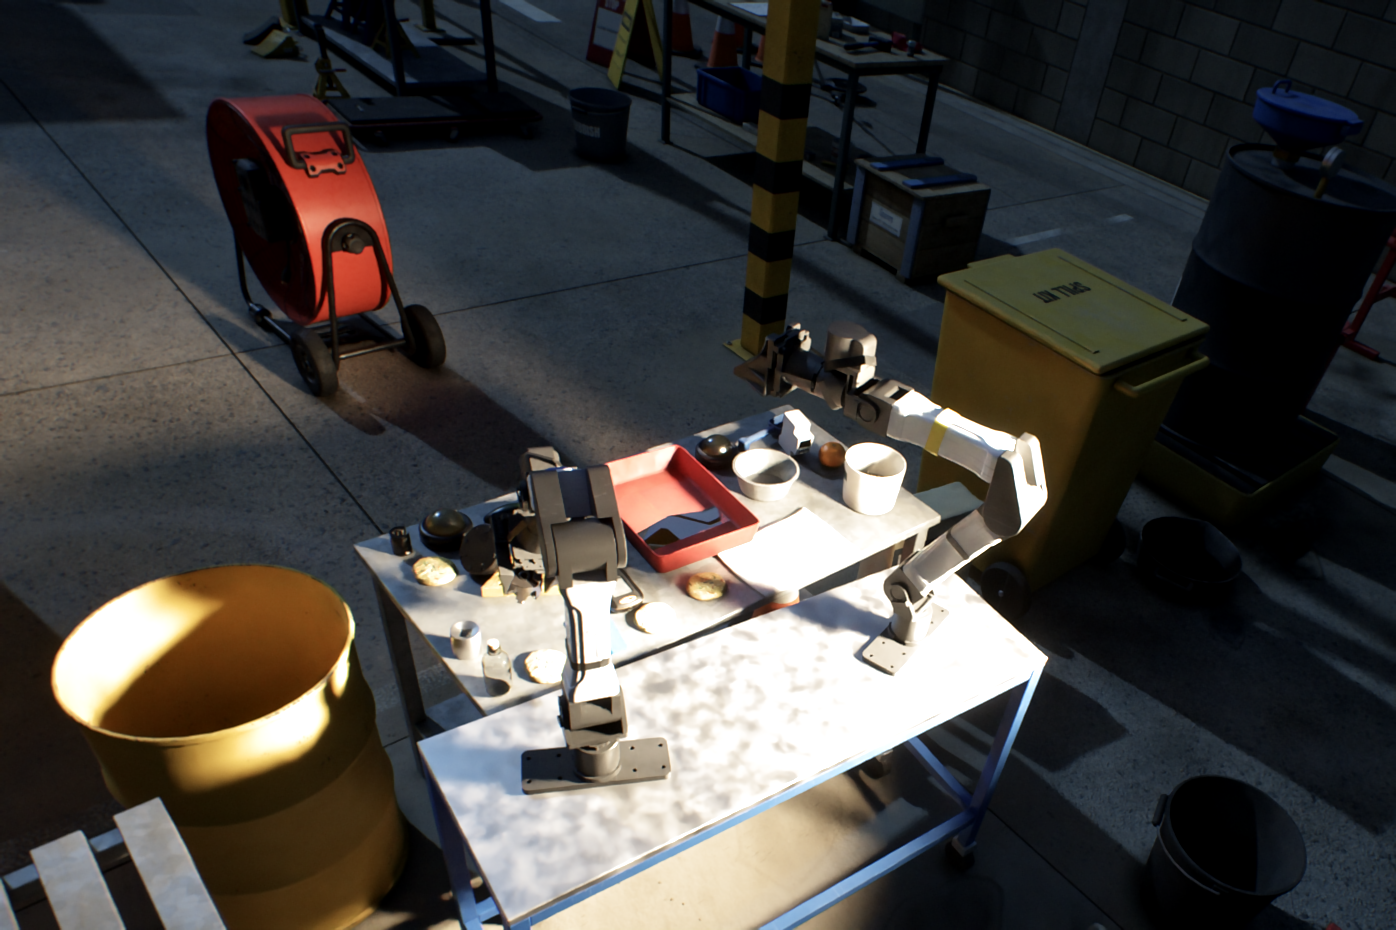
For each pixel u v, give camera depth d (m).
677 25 6.689
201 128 4.389
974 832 2.010
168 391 2.887
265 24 5.426
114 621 1.499
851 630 1.651
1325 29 5.437
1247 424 3.272
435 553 1.666
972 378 2.513
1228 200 2.984
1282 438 3.393
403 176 4.376
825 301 4.127
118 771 1.396
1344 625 3.010
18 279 3.200
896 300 4.258
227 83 4.865
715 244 4.386
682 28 6.705
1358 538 3.418
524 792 1.296
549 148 4.955
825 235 4.674
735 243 4.433
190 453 2.692
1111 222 5.593
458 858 1.498
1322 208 2.801
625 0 6.028
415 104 4.818
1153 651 2.758
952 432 1.374
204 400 2.884
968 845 2.039
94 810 1.860
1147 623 2.849
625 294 3.864
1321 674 2.809
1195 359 2.464
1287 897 2.187
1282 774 2.477
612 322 3.672
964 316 2.446
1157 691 2.634
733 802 1.347
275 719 1.392
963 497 2.416
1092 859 2.176
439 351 3.125
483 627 1.556
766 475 2.002
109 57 4.839
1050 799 2.287
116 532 2.418
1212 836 2.159
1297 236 2.865
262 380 3.010
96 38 5.004
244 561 2.418
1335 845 2.327
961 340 2.487
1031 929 2.015
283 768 1.460
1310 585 3.144
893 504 1.987
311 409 2.940
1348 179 3.090
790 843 2.074
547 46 6.369
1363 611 3.085
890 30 7.578
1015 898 2.065
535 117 5.018
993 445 1.353
